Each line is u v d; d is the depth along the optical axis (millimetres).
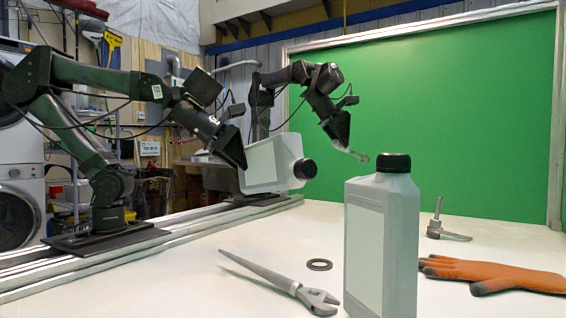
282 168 587
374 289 395
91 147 646
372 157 1253
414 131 1165
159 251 709
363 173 1276
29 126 2417
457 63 1081
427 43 1129
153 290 523
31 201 2410
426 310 465
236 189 3863
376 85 1233
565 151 908
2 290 477
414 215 371
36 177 2464
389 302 373
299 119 1424
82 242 602
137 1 3998
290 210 1172
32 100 626
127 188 671
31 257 597
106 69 641
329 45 1300
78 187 2400
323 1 3676
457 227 943
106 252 605
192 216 940
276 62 4300
